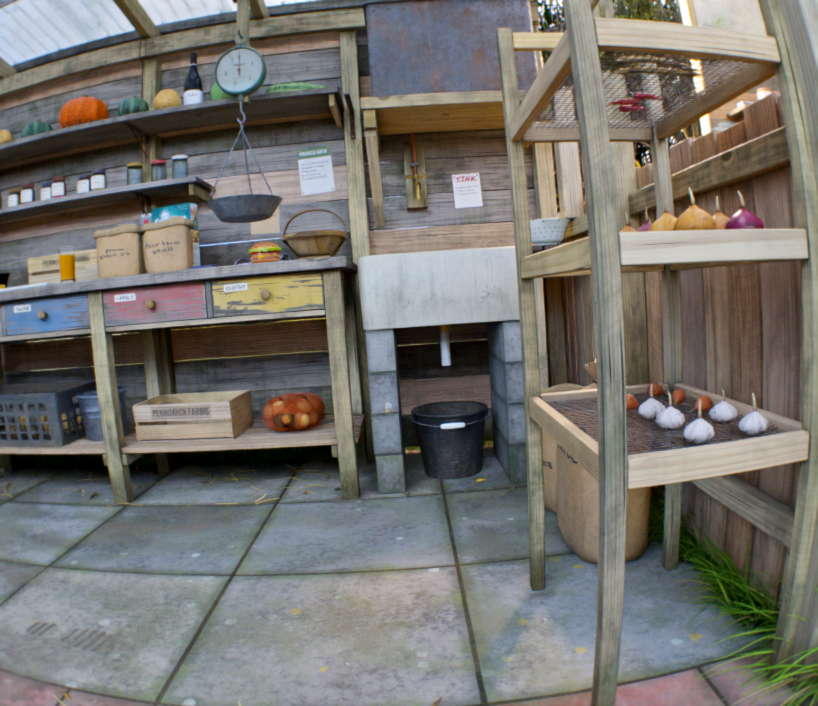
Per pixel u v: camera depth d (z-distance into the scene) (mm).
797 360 961
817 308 763
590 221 765
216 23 2573
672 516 1336
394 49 2149
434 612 1287
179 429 2185
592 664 1014
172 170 2612
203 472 2566
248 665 1083
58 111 2573
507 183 2649
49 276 2295
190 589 1427
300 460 2710
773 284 1020
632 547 1402
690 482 1357
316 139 2618
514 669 1032
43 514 1971
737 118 2567
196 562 1601
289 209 2638
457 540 1696
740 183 1098
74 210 2580
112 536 1788
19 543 1664
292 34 2481
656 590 1263
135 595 1376
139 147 2600
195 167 2614
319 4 2571
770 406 1053
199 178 2391
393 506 2028
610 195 746
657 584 1291
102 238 2141
